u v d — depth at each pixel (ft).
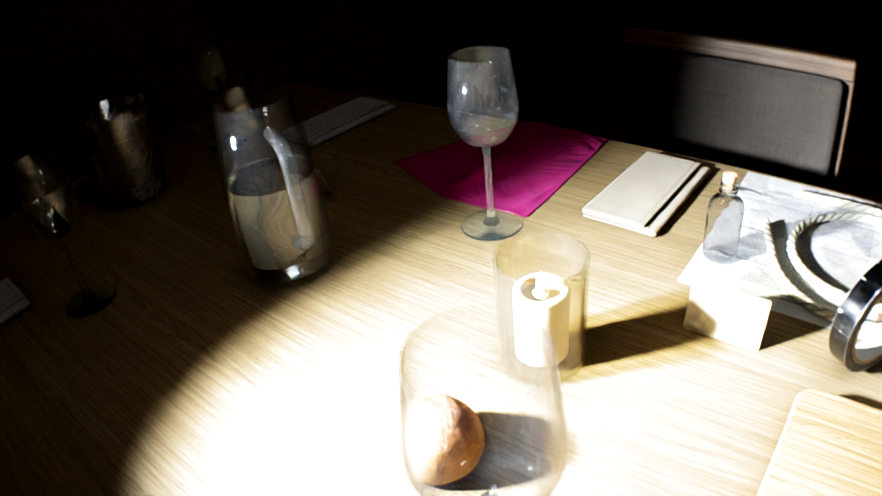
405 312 2.116
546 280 1.780
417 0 10.186
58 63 6.024
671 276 2.117
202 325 2.165
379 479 1.538
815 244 2.166
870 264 2.016
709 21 14.730
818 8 14.718
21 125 5.880
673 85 3.540
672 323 1.912
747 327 1.762
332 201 2.870
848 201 2.333
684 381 1.697
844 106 2.998
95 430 1.751
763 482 1.309
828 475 1.280
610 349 1.850
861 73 10.852
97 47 6.331
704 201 2.521
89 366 2.018
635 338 1.877
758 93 3.221
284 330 2.098
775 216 2.361
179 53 7.174
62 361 2.051
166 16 6.889
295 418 1.746
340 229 2.642
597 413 1.644
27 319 2.300
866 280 1.457
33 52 5.762
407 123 3.606
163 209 3.013
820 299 1.902
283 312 2.186
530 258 2.309
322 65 9.010
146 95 3.105
